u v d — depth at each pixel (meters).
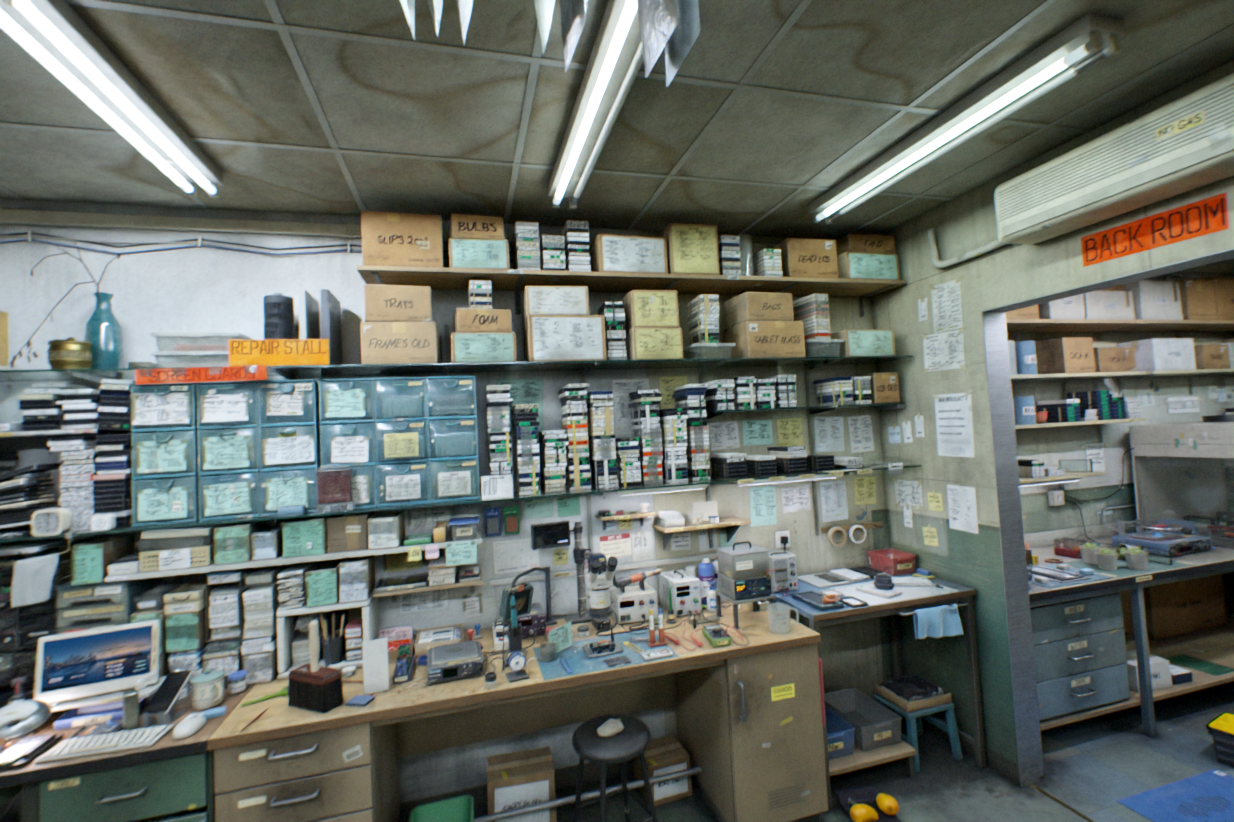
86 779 1.617
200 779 1.690
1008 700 2.479
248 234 2.376
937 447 2.801
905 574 2.911
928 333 2.828
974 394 2.587
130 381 2.044
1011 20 1.467
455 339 2.322
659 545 2.787
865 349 2.864
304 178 2.124
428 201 2.384
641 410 2.596
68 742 1.674
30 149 1.830
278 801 1.735
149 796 1.654
